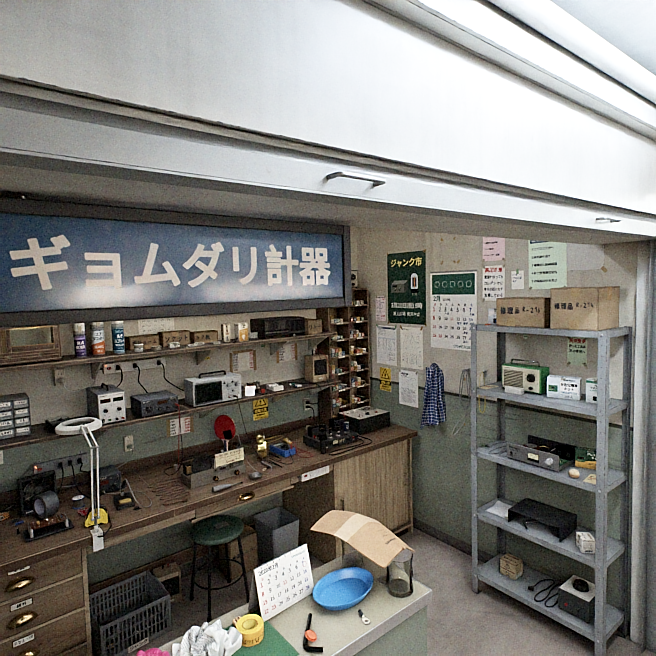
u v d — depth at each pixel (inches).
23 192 32.12
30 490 88.51
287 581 51.76
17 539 79.64
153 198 35.13
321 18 32.87
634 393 89.94
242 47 29.22
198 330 116.90
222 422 116.17
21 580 74.89
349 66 34.64
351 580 55.49
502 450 106.05
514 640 94.18
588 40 48.56
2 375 92.29
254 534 119.30
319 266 48.38
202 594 110.55
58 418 93.09
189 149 28.12
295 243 46.39
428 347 129.15
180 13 26.76
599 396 84.73
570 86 51.91
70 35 23.43
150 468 109.28
